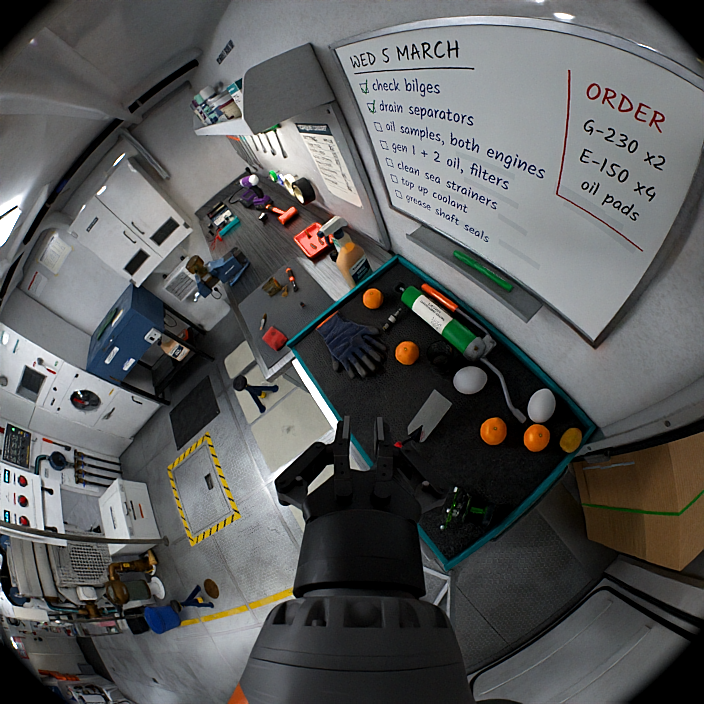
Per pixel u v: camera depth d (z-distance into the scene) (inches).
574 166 7.17
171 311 87.01
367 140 18.45
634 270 7.39
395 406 25.07
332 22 9.06
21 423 49.08
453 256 19.55
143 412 88.80
